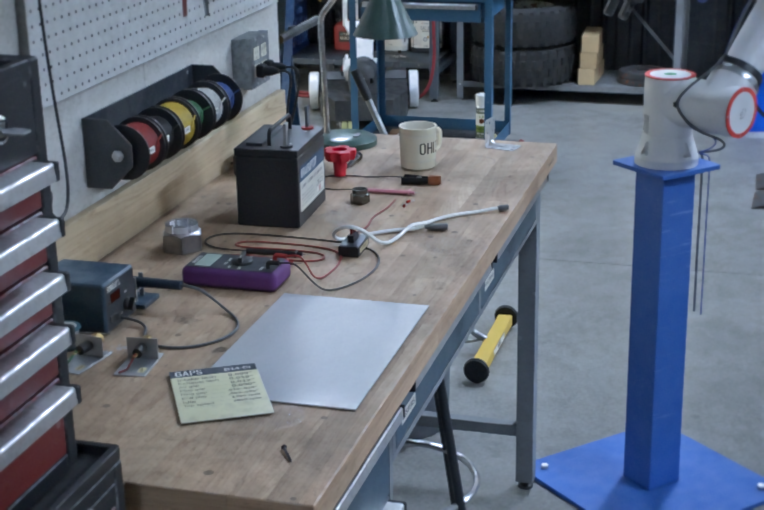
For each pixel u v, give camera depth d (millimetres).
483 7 5992
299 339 2248
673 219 3382
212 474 1832
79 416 2004
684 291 3469
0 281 1473
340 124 7188
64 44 2448
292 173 2759
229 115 2932
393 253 2643
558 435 3930
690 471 3693
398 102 7203
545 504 3568
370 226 2800
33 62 1504
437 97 7786
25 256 1461
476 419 3631
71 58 2475
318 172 2901
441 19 6043
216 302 2377
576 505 3546
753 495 3567
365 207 2920
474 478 3227
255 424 1969
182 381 2099
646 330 3489
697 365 4364
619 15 3005
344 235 2749
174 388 2076
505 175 3126
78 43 2496
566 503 3571
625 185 6214
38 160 1513
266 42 3304
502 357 4450
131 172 2592
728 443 3866
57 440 1617
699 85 3233
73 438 1654
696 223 5690
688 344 4521
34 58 1506
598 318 4745
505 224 2822
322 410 2007
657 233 3386
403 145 3166
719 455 3774
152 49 2784
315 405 2017
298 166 2759
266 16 3423
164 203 2891
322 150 2921
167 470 1845
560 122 7313
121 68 2662
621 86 7626
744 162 6529
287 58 4082
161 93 2879
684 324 3501
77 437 1941
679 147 3313
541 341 4566
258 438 1928
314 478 1817
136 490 1817
